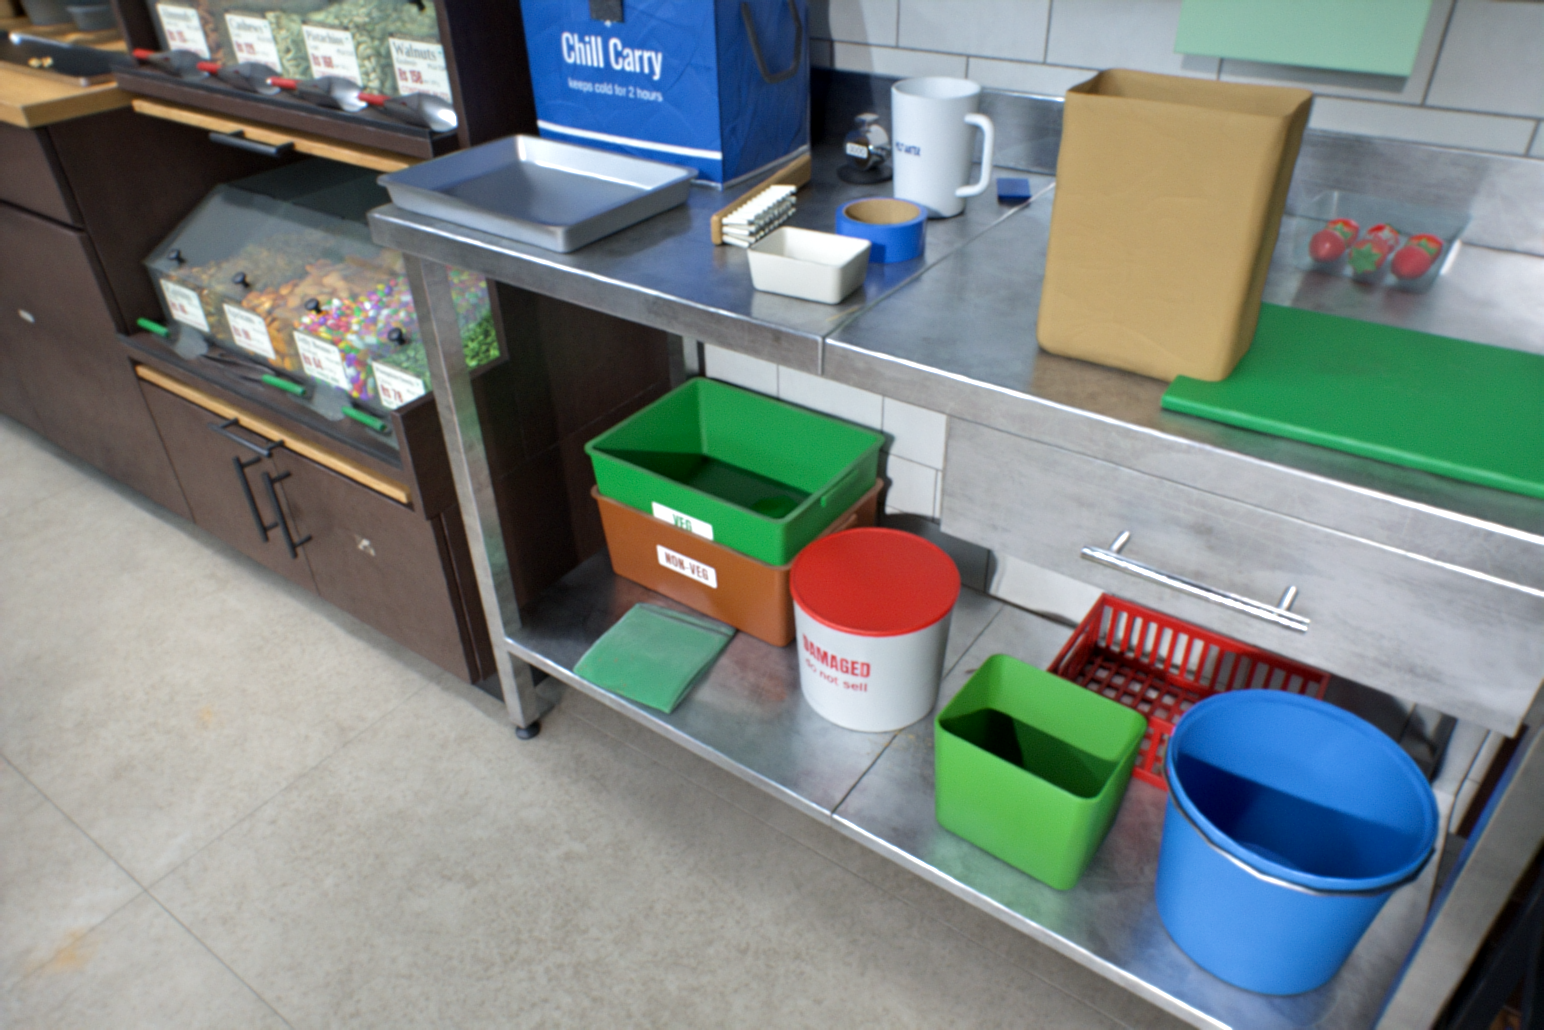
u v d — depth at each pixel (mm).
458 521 1568
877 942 1421
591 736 1744
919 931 1433
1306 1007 1098
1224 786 1223
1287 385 812
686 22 1180
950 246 1105
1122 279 826
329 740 1752
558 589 1704
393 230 1234
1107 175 793
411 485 1491
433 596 1637
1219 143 737
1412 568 735
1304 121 762
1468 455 724
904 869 1515
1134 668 1510
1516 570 684
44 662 1930
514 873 1527
